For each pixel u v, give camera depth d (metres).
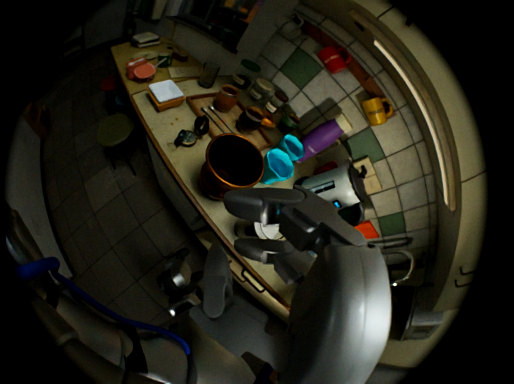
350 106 0.395
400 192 0.394
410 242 0.407
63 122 0.581
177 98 0.344
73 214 0.621
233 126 0.451
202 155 0.376
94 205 0.759
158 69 0.545
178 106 0.381
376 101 0.265
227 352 0.143
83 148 0.754
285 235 0.086
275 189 0.095
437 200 0.236
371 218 0.572
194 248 1.093
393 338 0.323
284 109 0.613
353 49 0.229
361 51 0.214
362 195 0.319
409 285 0.395
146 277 0.838
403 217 0.416
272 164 0.460
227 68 0.648
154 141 0.320
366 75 0.261
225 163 0.372
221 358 0.118
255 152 0.291
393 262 0.531
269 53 0.448
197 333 0.163
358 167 0.491
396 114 0.269
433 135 0.110
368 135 0.407
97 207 0.772
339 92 0.391
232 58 0.579
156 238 0.973
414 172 0.306
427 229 0.305
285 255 0.115
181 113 0.380
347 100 0.389
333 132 0.378
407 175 0.339
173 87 0.344
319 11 0.170
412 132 0.249
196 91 0.432
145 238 0.929
